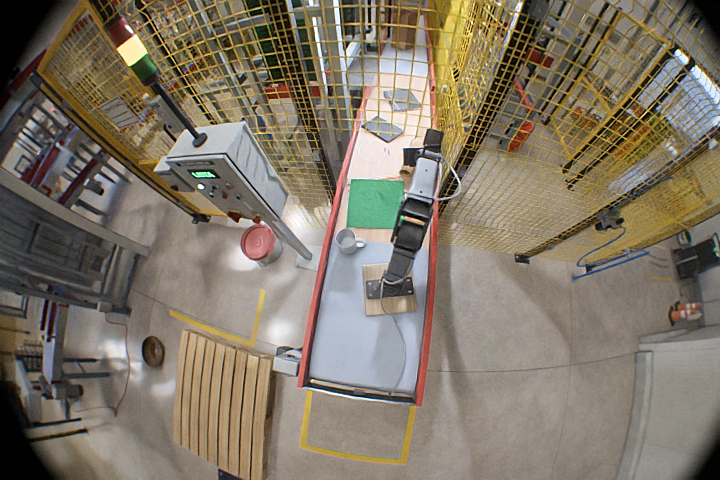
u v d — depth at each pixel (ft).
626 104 3.667
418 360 2.510
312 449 4.212
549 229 6.454
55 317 2.452
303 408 4.660
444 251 6.208
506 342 5.209
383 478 3.892
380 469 4.009
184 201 5.384
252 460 3.607
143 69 0.868
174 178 2.124
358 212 3.226
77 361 3.210
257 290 5.811
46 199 1.945
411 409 4.666
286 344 5.287
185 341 4.716
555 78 6.201
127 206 7.115
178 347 5.050
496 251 6.189
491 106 1.899
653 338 4.078
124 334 4.981
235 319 5.486
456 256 6.150
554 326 5.269
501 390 4.717
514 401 4.558
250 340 5.288
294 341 5.323
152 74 0.957
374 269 2.894
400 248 1.898
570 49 4.766
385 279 2.336
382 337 2.616
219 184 2.206
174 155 1.787
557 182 7.232
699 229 4.894
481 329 5.382
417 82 4.578
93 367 4.200
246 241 5.523
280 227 4.002
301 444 4.255
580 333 5.102
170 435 3.853
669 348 3.149
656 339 4.006
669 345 3.187
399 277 2.241
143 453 3.288
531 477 3.472
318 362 2.496
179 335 5.196
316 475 3.894
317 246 6.262
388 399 2.237
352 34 5.984
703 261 3.679
